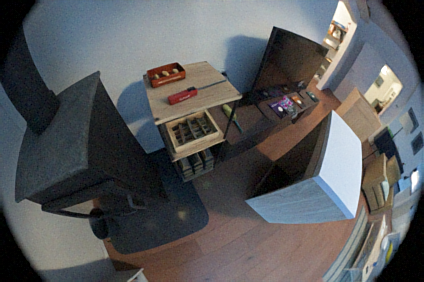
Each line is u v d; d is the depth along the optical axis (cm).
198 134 73.5
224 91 48.8
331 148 44.6
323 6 51.9
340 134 50.7
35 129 16.3
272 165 132.8
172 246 85.8
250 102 99.8
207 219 102.2
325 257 69.4
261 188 121.4
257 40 77.8
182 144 69.0
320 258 70.6
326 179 36.3
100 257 55.4
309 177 42.5
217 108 105.7
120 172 37.9
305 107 122.9
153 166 107.7
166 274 68.9
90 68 43.0
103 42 37.8
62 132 20.7
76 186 24.9
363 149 168.0
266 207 87.0
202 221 100.9
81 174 23.0
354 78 184.1
